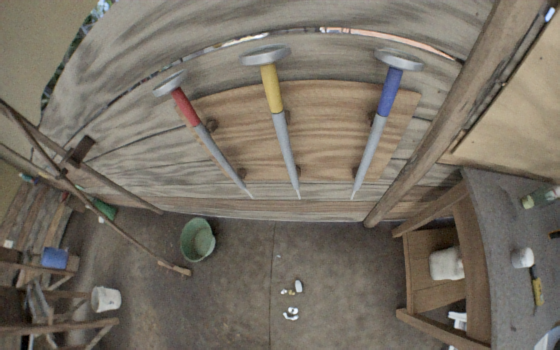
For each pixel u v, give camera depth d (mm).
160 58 149
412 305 701
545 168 347
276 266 1000
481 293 300
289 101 294
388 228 1125
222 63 205
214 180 612
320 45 198
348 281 958
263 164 496
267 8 130
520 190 378
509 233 298
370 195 729
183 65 182
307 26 165
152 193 750
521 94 156
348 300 897
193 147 412
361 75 249
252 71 234
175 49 147
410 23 140
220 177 591
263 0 118
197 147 415
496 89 188
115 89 150
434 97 263
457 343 298
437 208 606
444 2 91
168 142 370
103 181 497
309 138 398
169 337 618
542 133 209
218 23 134
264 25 156
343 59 221
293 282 953
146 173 523
